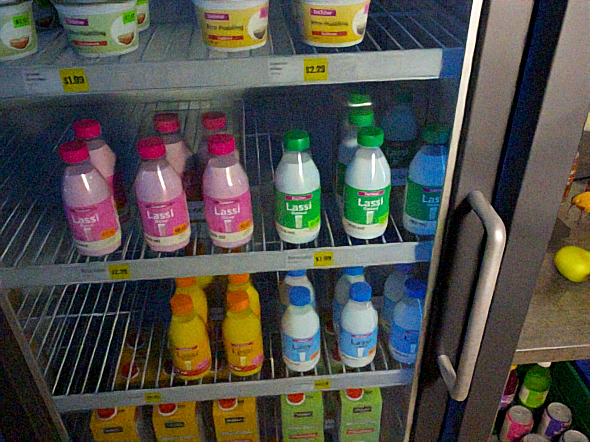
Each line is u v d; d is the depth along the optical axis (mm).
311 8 562
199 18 569
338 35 573
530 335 949
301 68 569
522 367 1567
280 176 673
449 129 662
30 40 574
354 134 730
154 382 972
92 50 562
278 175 676
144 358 1013
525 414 1412
